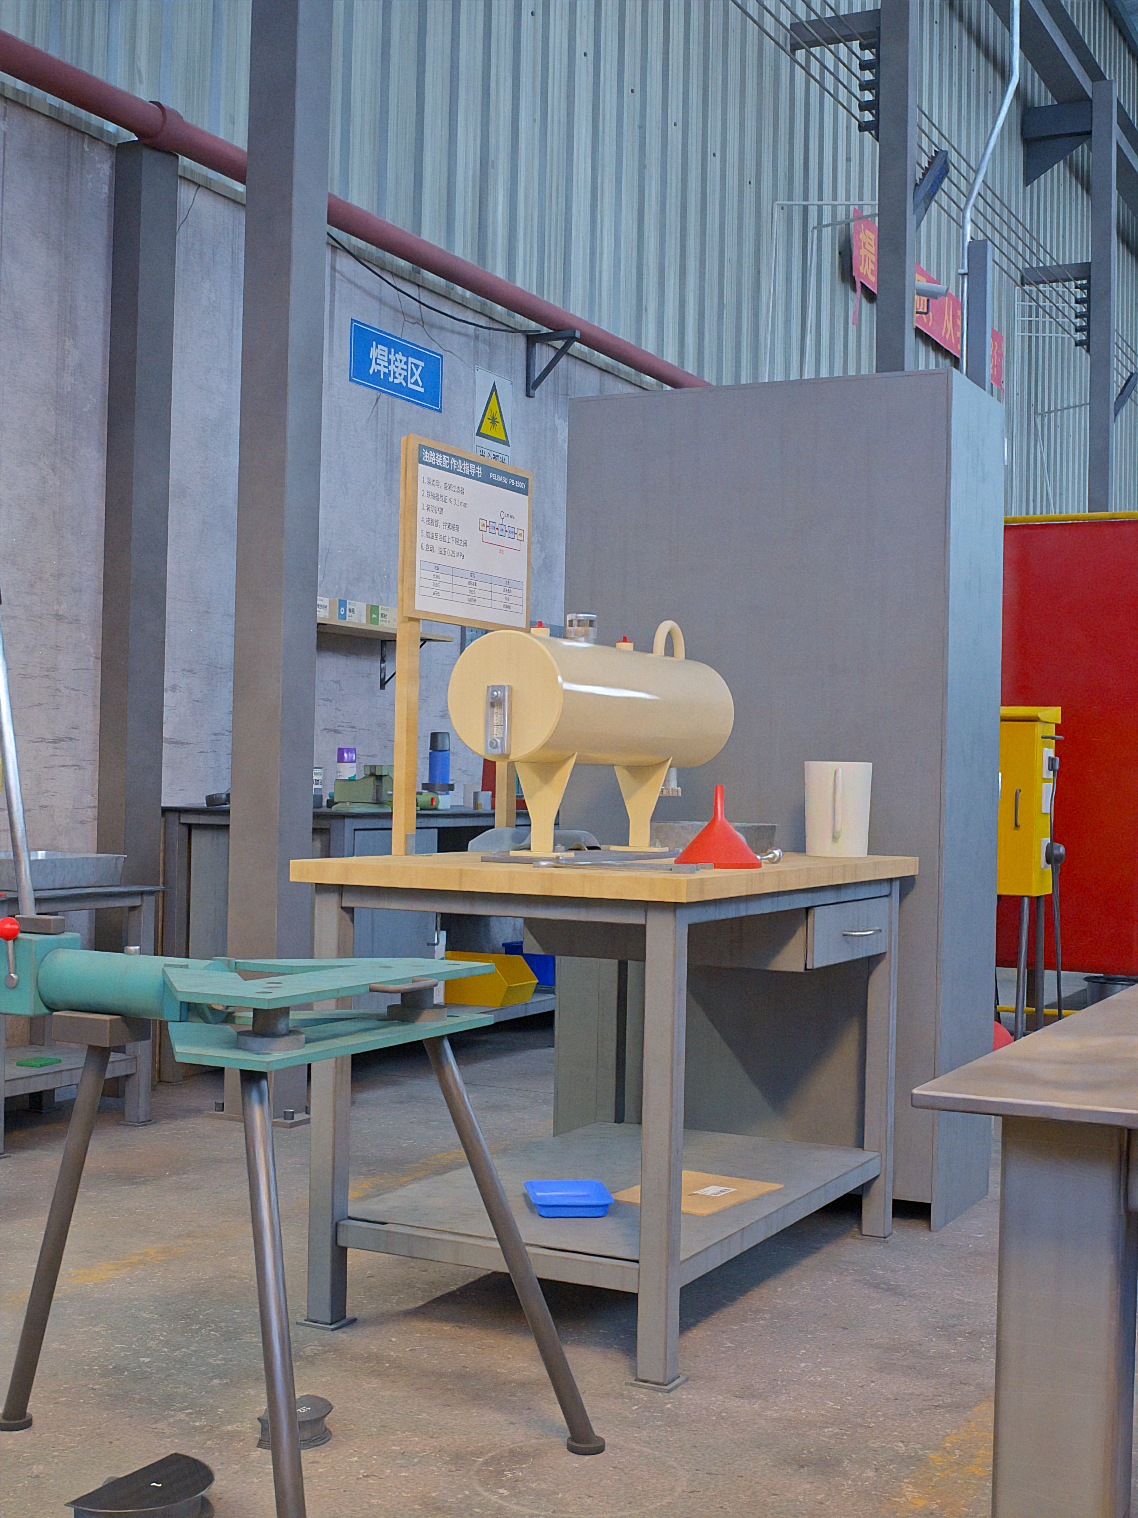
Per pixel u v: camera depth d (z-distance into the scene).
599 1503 2.402
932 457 3.948
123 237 5.368
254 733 5.002
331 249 6.366
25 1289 3.331
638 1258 2.945
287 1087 5.015
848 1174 3.652
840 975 4.021
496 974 6.168
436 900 3.069
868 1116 3.852
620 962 4.124
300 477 5.027
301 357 5.021
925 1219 4.033
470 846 3.721
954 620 3.963
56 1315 3.177
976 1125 4.189
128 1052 4.925
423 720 6.942
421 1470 2.504
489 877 2.984
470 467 3.588
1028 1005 6.304
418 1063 6.100
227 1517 2.326
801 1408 2.788
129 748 5.340
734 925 3.501
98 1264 3.516
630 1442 2.630
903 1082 3.953
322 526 6.347
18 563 5.074
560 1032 4.324
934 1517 2.373
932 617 3.943
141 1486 2.298
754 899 3.172
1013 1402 0.781
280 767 4.967
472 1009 6.084
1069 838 5.961
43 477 5.154
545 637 3.186
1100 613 5.928
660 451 4.235
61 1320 3.148
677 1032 2.883
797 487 4.084
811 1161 3.734
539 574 7.729
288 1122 4.925
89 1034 2.522
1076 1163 0.771
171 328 5.472
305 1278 3.457
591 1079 4.286
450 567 3.528
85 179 5.279
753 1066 4.107
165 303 5.446
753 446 4.133
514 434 7.524
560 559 7.893
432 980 2.372
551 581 7.824
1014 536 6.057
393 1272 3.514
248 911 5.001
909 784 3.959
